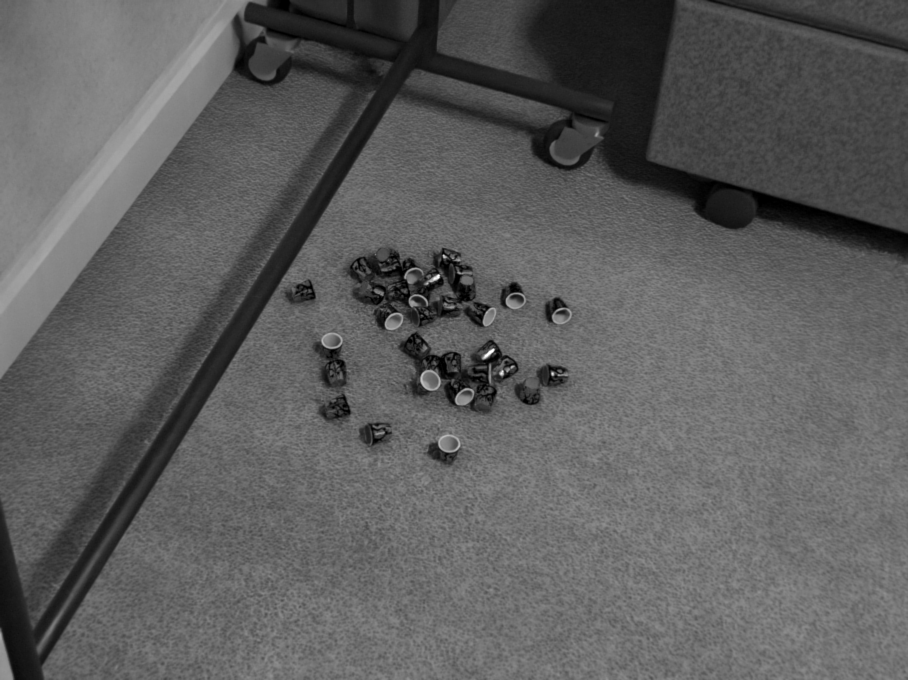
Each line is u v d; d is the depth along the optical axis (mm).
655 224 1812
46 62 1541
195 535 1487
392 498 1527
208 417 1586
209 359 1436
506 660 1410
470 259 1759
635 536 1510
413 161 1868
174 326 1668
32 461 1537
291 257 1540
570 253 1773
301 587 1453
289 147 1874
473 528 1508
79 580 1268
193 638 1411
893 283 1765
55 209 1644
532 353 1666
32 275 1609
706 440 1596
